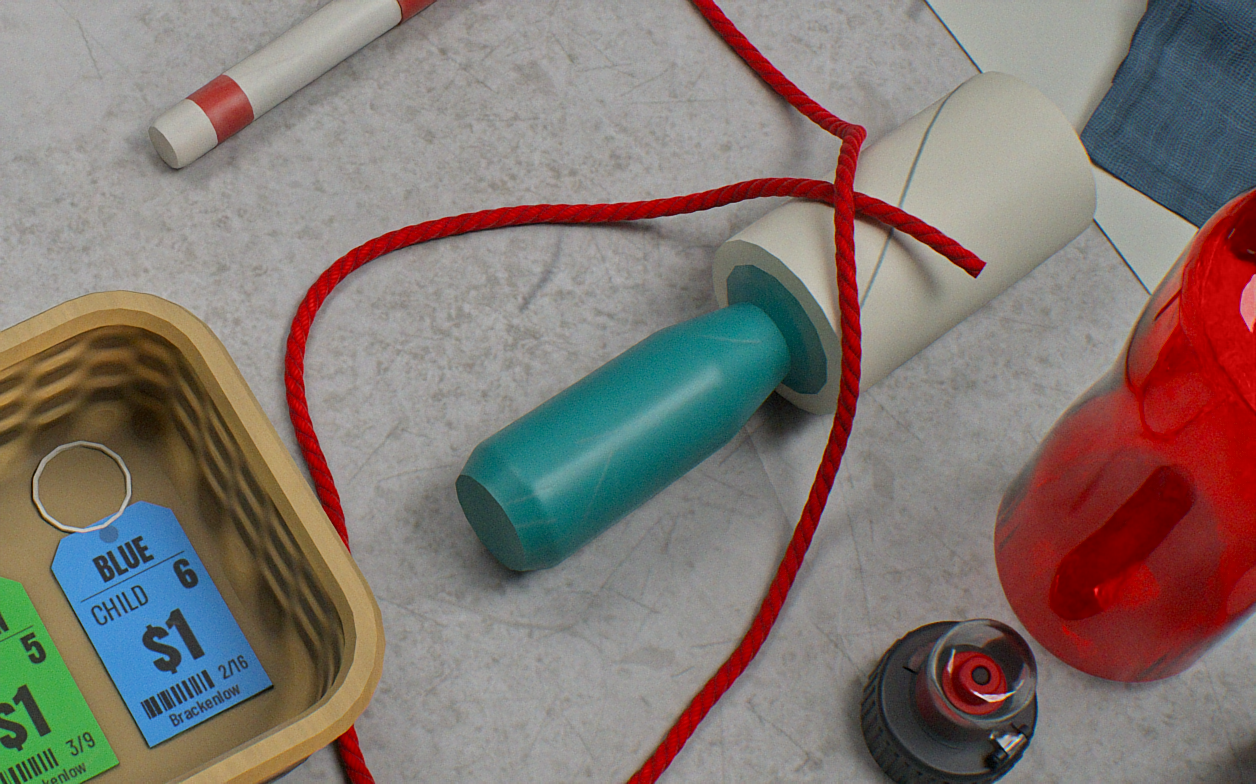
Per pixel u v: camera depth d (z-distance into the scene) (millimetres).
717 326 662
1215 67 749
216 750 636
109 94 739
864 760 645
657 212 712
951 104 694
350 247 717
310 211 722
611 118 741
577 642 660
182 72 744
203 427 654
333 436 688
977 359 705
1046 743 648
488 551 672
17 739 635
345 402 693
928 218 666
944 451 690
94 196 722
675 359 653
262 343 701
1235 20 743
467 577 668
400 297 709
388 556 671
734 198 695
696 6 762
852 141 675
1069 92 750
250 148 732
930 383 701
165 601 655
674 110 743
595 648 659
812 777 643
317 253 715
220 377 635
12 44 747
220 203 723
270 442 627
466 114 740
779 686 655
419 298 709
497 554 655
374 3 738
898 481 686
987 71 753
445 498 679
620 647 660
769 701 653
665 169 733
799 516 680
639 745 646
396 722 648
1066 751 647
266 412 691
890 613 666
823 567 672
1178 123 742
